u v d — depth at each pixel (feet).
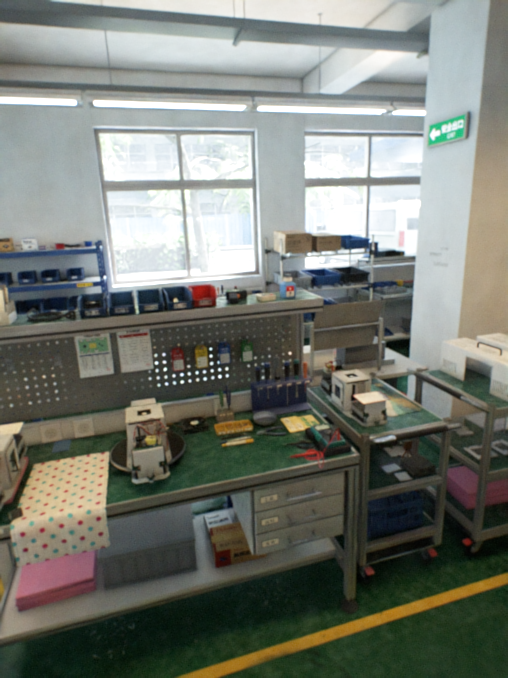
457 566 7.190
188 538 6.166
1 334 5.267
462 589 6.752
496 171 8.652
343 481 5.888
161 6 10.459
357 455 5.794
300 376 7.223
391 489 6.527
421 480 6.720
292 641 6.032
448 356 7.928
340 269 18.210
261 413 6.931
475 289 9.231
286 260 17.945
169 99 10.434
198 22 8.876
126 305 6.178
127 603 5.820
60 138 14.593
